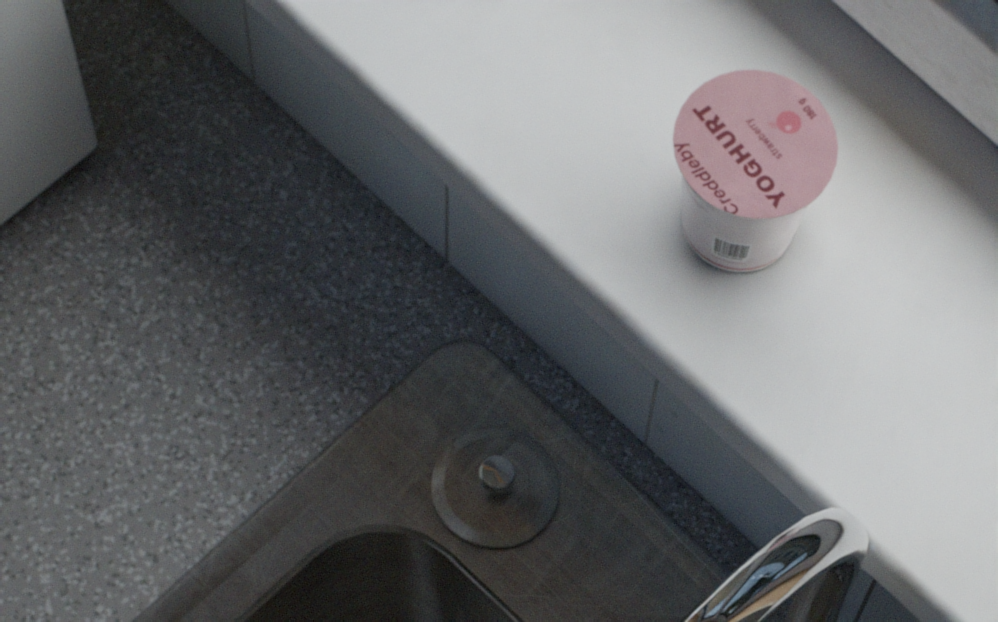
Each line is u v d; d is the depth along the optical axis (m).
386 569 1.355
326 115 1.346
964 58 1.103
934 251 1.158
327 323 1.348
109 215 1.353
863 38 1.191
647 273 1.136
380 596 1.385
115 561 1.290
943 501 1.117
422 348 1.350
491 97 1.156
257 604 1.291
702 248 1.129
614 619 1.310
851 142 1.172
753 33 1.185
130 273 1.343
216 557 1.293
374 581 1.368
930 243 1.159
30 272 1.336
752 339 1.132
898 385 1.133
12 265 1.336
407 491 1.319
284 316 1.346
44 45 1.233
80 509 1.296
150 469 1.308
